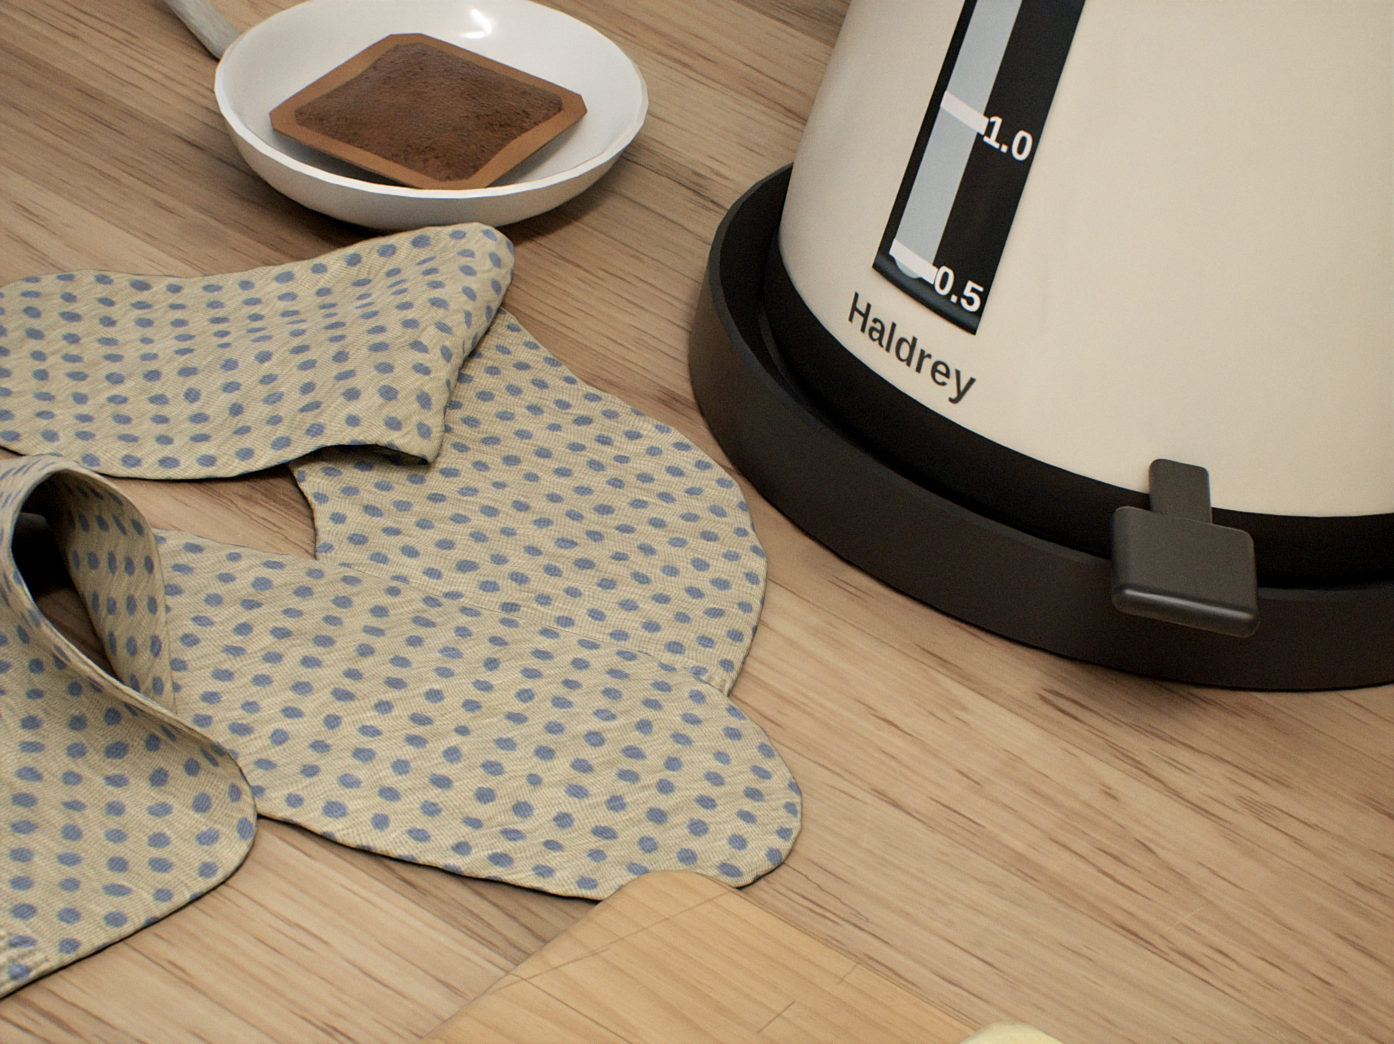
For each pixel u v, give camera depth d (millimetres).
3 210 758
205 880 588
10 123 789
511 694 641
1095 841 647
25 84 805
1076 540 693
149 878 585
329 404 692
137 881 583
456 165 775
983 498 696
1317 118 651
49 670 621
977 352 686
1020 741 668
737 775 637
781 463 712
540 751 629
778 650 678
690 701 650
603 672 652
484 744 628
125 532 611
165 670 605
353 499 687
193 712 623
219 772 595
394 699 633
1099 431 681
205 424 697
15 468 614
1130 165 661
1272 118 651
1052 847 643
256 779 611
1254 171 656
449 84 803
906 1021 567
